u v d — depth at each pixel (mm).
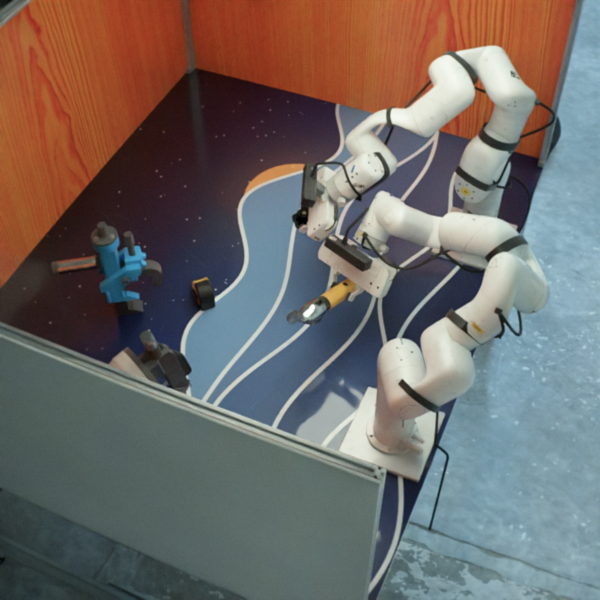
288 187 2622
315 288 2364
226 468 1370
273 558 1574
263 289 2362
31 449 1691
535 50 2440
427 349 1766
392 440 1998
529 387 3158
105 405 1388
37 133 2309
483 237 1795
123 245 2471
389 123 2039
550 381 3174
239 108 2872
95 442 1520
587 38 4631
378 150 2094
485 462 2959
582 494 2873
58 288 2367
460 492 2886
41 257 2442
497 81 1972
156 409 1320
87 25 2362
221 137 2776
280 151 2729
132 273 2162
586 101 4260
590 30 4685
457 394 1750
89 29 2378
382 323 2286
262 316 2302
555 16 2336
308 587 1612
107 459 1555
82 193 2612
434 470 2941
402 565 2722
